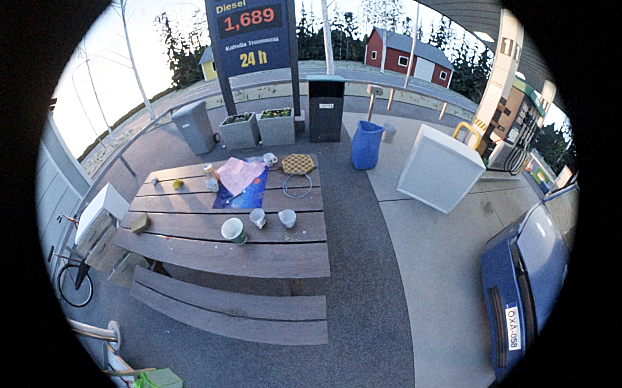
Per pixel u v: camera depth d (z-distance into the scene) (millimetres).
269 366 643
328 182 1790
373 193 1663
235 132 2109
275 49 1657
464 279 889
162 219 651
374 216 1469
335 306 961
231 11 1065
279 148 2287
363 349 712
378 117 3131
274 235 610
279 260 542
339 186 1745
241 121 2162
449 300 810
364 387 486
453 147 1008
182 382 356
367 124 1697
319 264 529
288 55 1748
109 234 585
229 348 705
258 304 650
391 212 1486
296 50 1706
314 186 785
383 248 1243
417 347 624
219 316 583
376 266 1144
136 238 552
